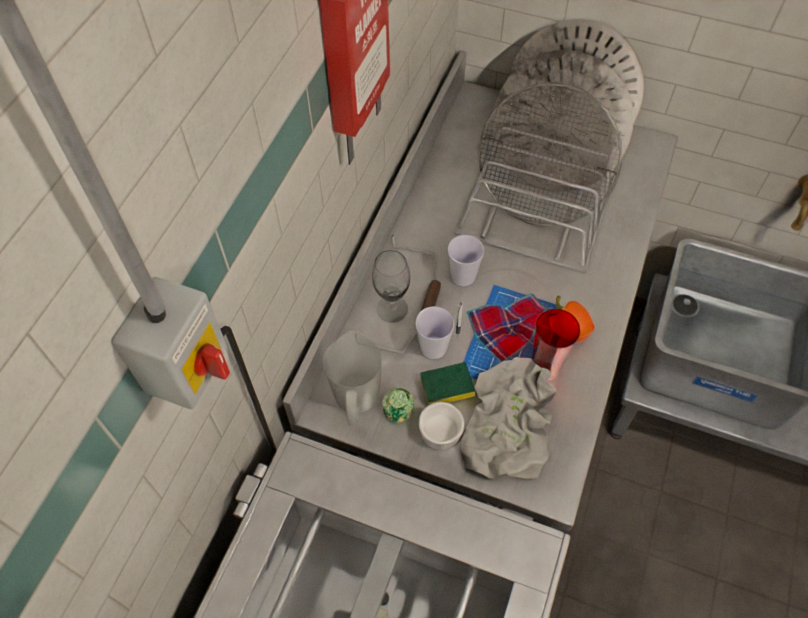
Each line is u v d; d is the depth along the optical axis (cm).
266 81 110.6
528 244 186.8
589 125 186.8
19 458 82.7
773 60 180.3
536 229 189.2
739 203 218.5
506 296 178.7
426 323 169.1
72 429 90.6
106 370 93.7
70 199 77.8
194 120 95.5
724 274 229.4
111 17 75.3
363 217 177.1
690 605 225.1
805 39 173.5
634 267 183.0
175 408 114.8
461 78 211.8
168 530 126.0
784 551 232.9
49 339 81.4
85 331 87.1
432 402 162.9
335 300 167.1
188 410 119.3
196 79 93.1
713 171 212.7
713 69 187.9
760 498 241.4
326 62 127.9
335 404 165.3
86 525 100.5
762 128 196.1
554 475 156.7
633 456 248.9
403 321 175.9
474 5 198.0
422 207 193.0
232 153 107.5
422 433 156.4
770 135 196.9
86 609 107.5
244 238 119.7
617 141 186.2
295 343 158.4
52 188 74.7
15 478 83.1
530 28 197.4
